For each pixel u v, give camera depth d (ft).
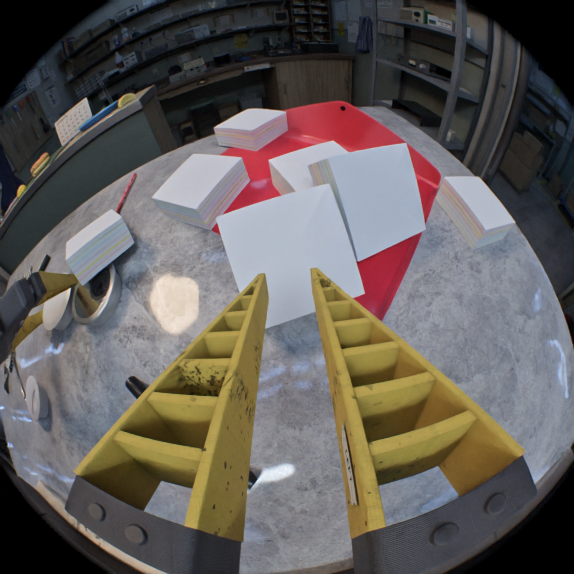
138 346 0.691
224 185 0.832
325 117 0.989
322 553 0.333
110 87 3.715
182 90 4.111
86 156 1.510
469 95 1.892
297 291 0.578
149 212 0.994
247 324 0.259
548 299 0.591
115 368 0.656
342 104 0.867
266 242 0.562
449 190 0.767
